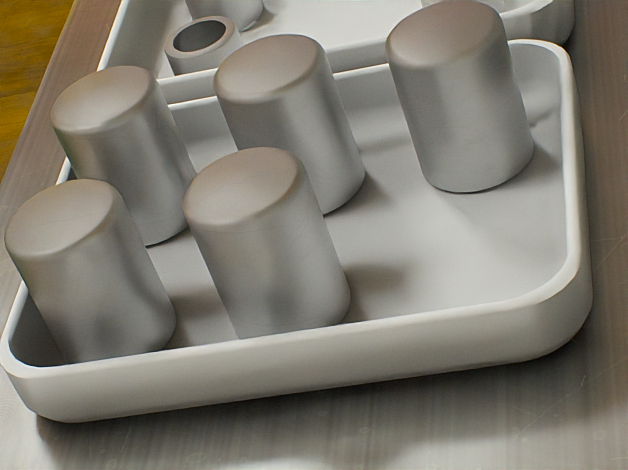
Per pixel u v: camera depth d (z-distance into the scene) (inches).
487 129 13.58
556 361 12.26
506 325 11.95
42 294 12.95
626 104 14.58
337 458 12.12
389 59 13.50
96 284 12.84
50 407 13.05
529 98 14.80
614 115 14.50
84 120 14.05
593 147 14.22
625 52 15.23
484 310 11.90
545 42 14.46
